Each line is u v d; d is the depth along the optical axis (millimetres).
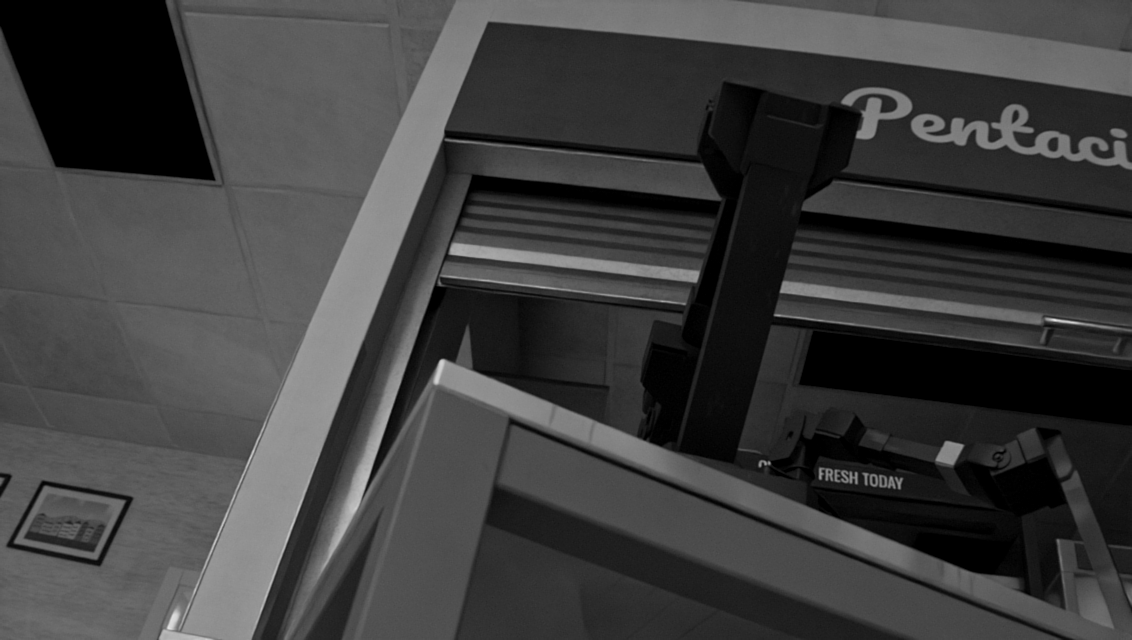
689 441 728
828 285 1913
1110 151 2025
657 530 447
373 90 2783
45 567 3927
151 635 3731
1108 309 1877
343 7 2601
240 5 2640
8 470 4234
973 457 1091
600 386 2278
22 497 4144
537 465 441
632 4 2397
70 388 4110
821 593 463
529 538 454
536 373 3556
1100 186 1947
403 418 1793
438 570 392
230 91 2858
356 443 1659
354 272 1796
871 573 483
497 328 2975
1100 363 1793
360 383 1704
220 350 3751
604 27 2327
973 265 1979
